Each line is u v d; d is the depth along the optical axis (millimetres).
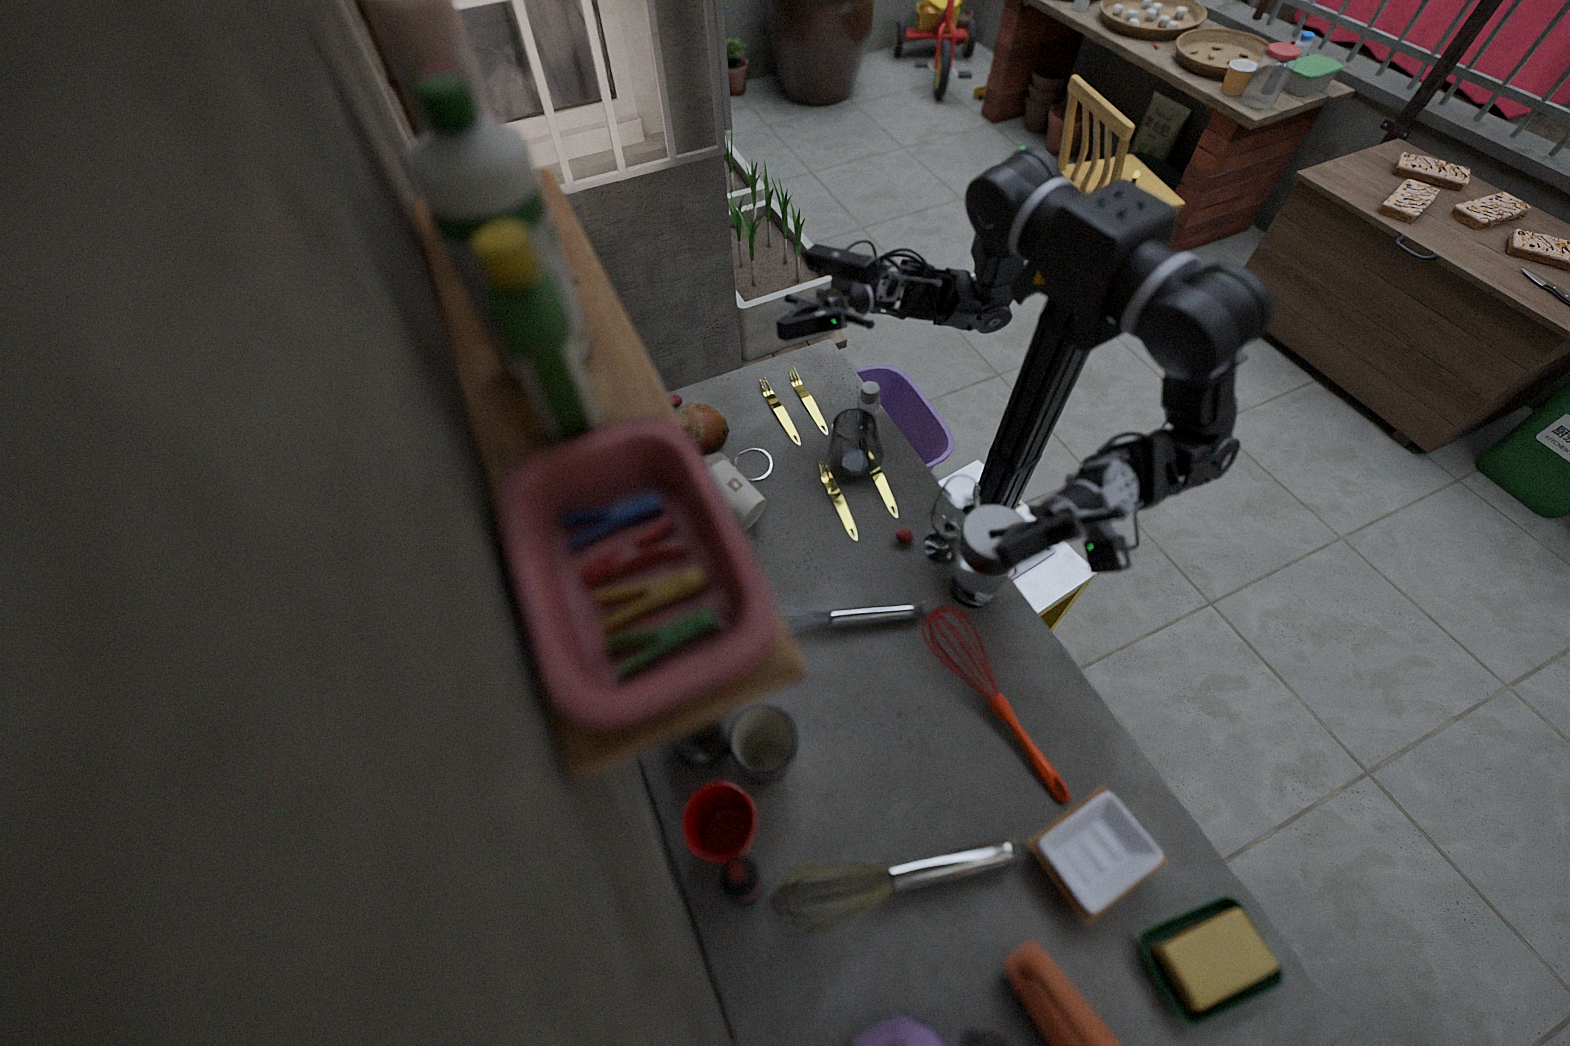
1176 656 1773
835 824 821
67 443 124
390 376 380
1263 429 2205
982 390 2331
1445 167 2056
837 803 834
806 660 941
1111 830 790
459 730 269
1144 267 760
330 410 265
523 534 463
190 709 129
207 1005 107
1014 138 3279
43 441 119
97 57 191
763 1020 714
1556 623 1803
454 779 244
